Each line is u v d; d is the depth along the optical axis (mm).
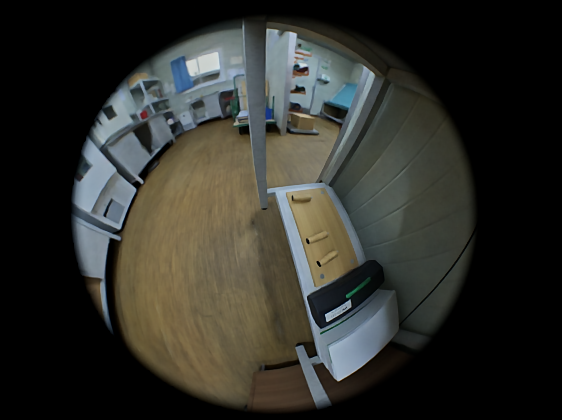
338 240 322
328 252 302
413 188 127
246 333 266
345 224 372
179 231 482
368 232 333
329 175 449
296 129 1132
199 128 1628
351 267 274
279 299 366
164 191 635
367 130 196
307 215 364
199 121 1645
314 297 212
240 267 429
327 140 1194
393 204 208
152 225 474
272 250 476
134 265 291
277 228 530
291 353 207
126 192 439
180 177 716
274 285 398
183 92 827
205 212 554
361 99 154
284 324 301
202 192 628
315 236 304
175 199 594
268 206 590
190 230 493
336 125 2083
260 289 386
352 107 209
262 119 171
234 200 602
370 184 291
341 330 131
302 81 1320
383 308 119
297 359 181
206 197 607
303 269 292
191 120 1523
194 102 1206
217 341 215
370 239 323
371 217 312
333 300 187
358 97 157
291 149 929
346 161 336
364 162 287
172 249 423
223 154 866
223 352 180
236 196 616
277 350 219
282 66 382
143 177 789
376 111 125
